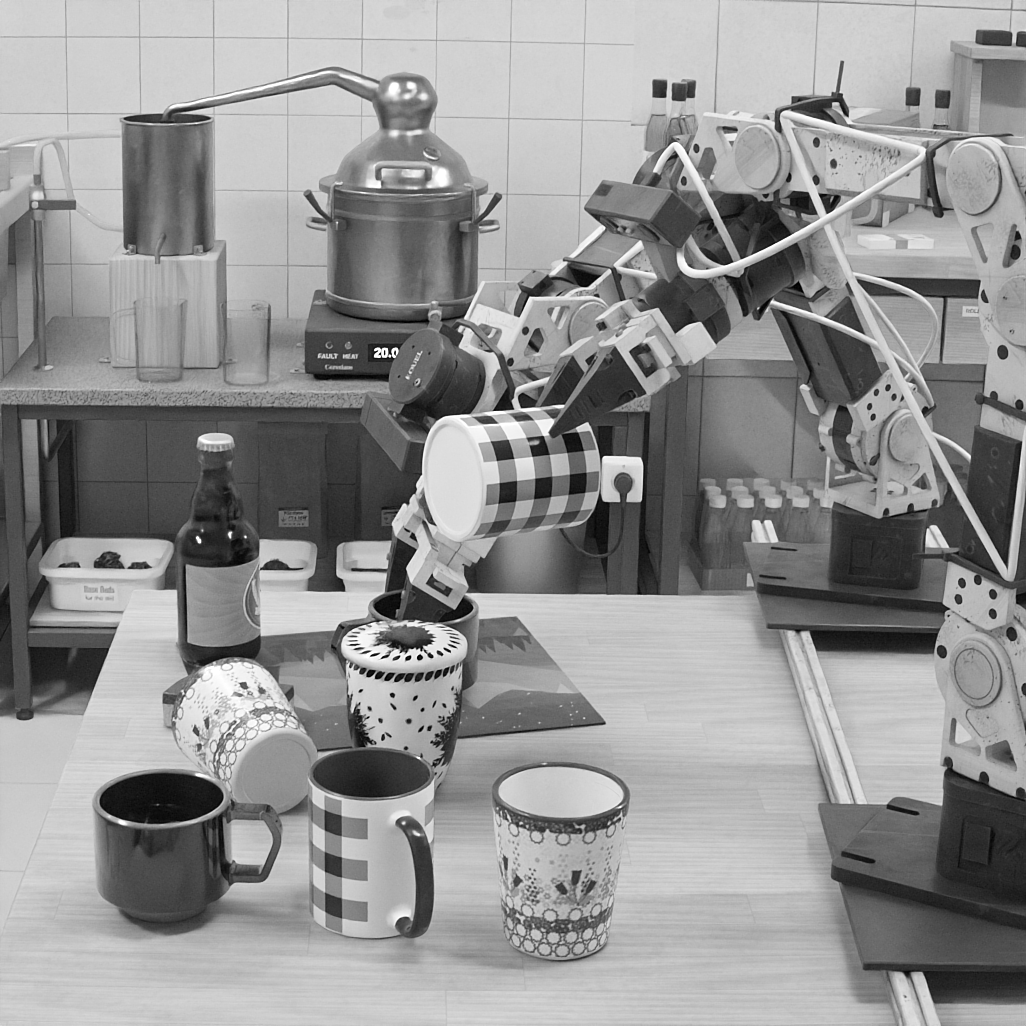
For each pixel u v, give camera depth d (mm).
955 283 3707
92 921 1340
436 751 1510
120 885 1320
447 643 1511
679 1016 1249
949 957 1267
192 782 1383
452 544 1612
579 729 1665
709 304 1423
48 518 4417
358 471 4231
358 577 3883
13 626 3822
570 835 1274
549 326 1618
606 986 1281
